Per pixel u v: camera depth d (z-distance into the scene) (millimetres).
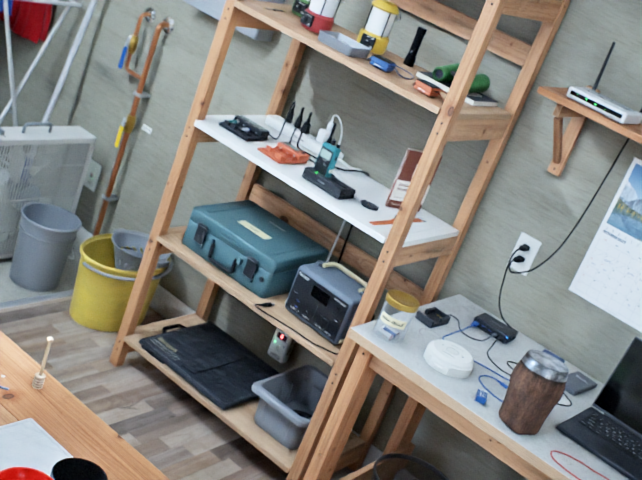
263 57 3538
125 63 3849
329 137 2982
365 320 2875
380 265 2825
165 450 3158
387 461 3131
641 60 2796
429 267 3243
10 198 3767
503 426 2453
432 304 2988
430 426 3299
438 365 2591
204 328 3626
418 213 3104
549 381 2399
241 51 3591
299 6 3115
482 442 2516
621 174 2859
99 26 3982
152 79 3849
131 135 3942
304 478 2824
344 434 2797
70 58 3929
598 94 2760
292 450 3170
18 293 3692
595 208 2912
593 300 2935
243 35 3579
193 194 3788
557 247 2989
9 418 1781
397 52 3231
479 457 3208
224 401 3239
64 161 3834
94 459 1763
